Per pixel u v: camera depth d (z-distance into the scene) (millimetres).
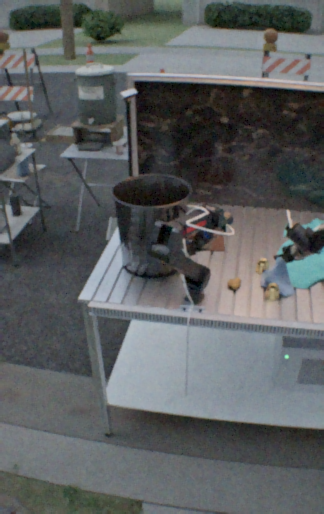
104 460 2103
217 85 2032
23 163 3805
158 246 1419
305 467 2056
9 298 3150
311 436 2214
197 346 2454
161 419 2327
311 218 2242
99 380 1988
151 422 2311
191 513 1862
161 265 1782
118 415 2347
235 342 2476
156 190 1881
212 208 1565
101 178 4811
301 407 2097
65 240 3787
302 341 2060
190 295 1668
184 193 1810
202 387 2216
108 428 2187
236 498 1923
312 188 2229
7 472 2016
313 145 2109
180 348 2442
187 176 2308
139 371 2305
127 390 2200
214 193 2335
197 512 1866
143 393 2185
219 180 2291
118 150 3464
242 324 1627
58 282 3308
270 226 2174
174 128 2180
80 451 2144
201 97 2075
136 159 2289
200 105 2097
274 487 1967
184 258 1495
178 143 2219
